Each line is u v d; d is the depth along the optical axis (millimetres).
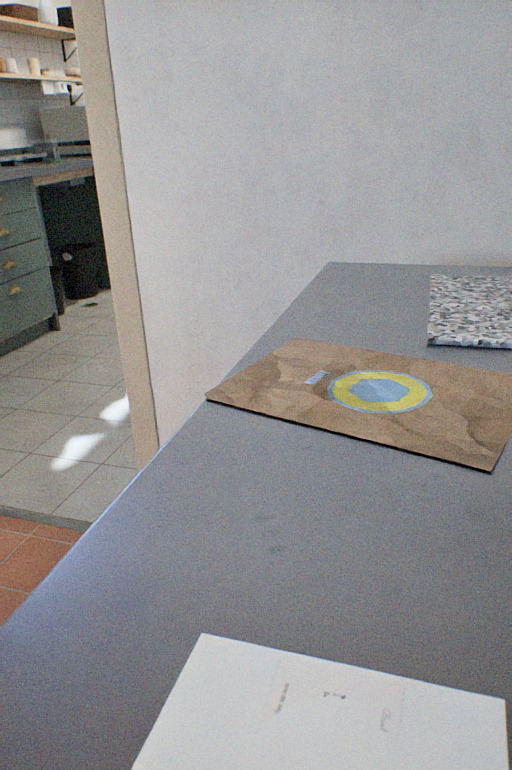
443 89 928
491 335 447
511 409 346
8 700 185
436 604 214
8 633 211
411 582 225
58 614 218
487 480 284
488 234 995
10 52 3714
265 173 1071
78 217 4093
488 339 439
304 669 190
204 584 229
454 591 219
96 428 2289
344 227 1066
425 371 403
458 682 184
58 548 1643
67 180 3705
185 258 1190
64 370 2855
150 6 1013
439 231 1018
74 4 1045
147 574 236
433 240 1027
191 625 211
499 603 213
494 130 929
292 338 479
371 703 178
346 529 256
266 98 1017
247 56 999
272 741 168
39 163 3392
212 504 277
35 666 197
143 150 1125
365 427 334
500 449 306
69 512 1796
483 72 901
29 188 3070
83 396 2568
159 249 1200
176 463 312
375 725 171
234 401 373
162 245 1194
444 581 224
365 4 913
